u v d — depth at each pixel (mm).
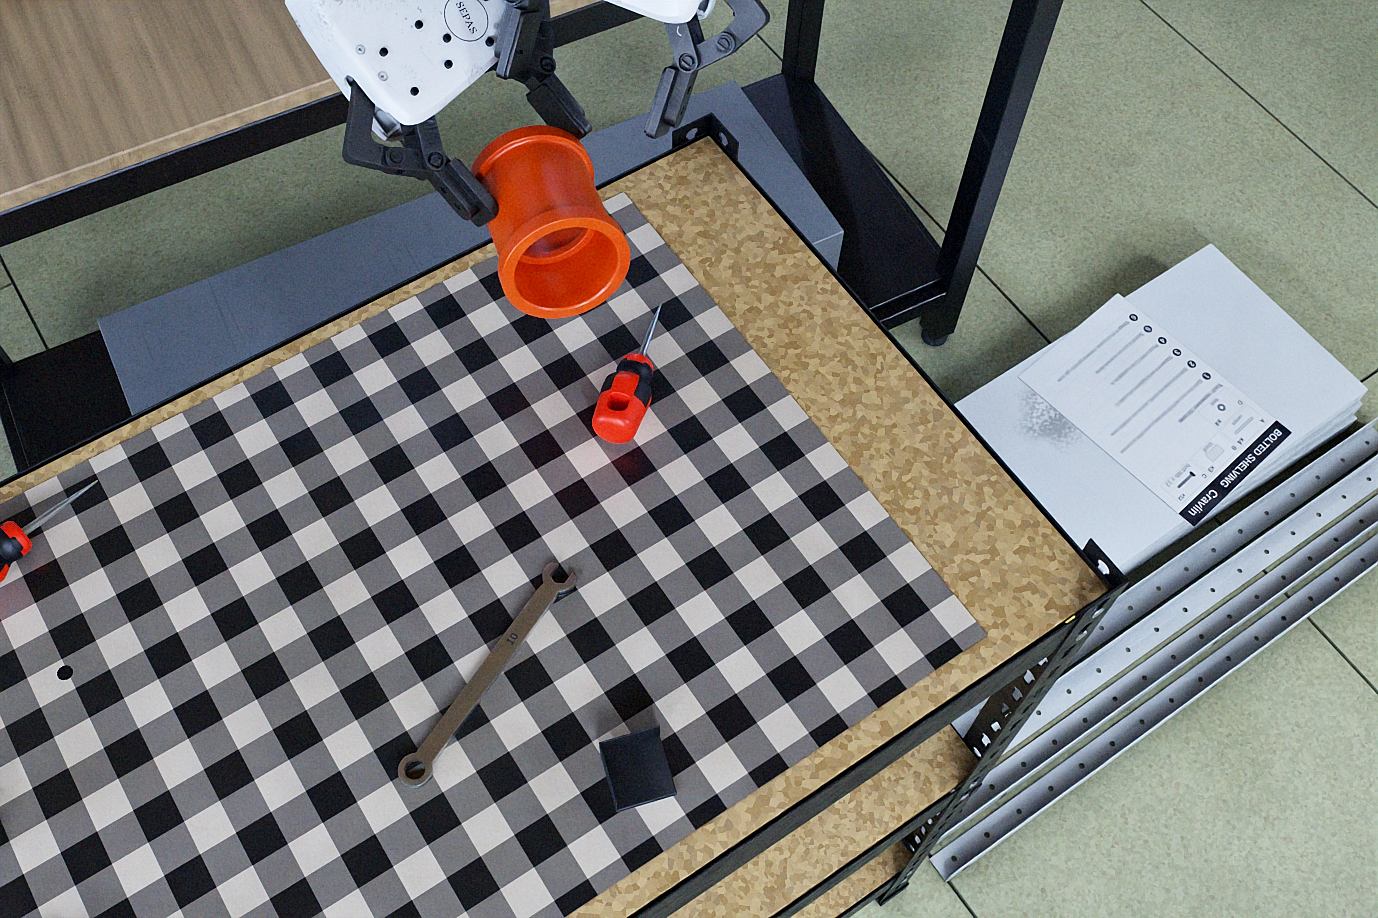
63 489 857
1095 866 1597
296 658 806
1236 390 1818
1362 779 1654
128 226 2027
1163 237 2059
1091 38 2262
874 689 804
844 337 927
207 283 1671
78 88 1022
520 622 815
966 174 1658
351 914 735
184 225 2030
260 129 1040
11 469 1823
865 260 1836
